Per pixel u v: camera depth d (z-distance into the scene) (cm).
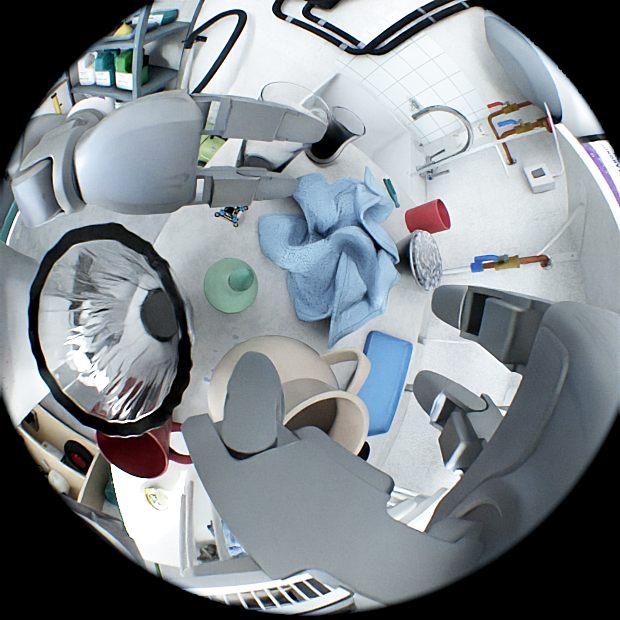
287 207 30.9
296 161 32.4
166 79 46.7
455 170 57.6
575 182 9.7
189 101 6.2
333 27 29.7
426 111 41.3
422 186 66.3
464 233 49.2
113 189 7.1
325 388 13.7
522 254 31.7
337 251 31.2
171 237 21.8
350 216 32.1
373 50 37.0
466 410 6.9
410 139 69.8
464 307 8.2
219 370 16.8
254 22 28.9
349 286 29.3
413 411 42.2
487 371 31.5
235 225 26.5
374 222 33.4
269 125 10.0
